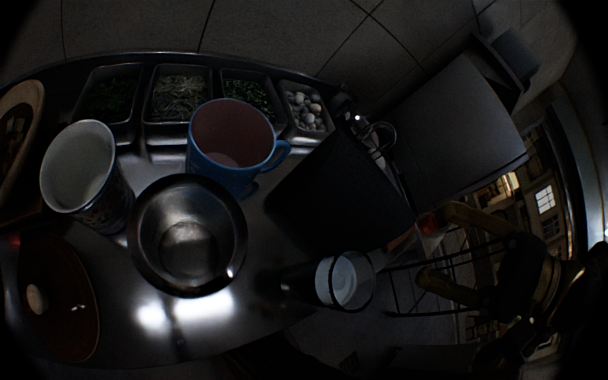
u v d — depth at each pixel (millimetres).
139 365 108
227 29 268
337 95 434
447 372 180
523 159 279
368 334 1251
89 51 142
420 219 629
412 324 1557
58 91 133
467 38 343
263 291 247
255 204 299
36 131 65
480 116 383
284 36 323
